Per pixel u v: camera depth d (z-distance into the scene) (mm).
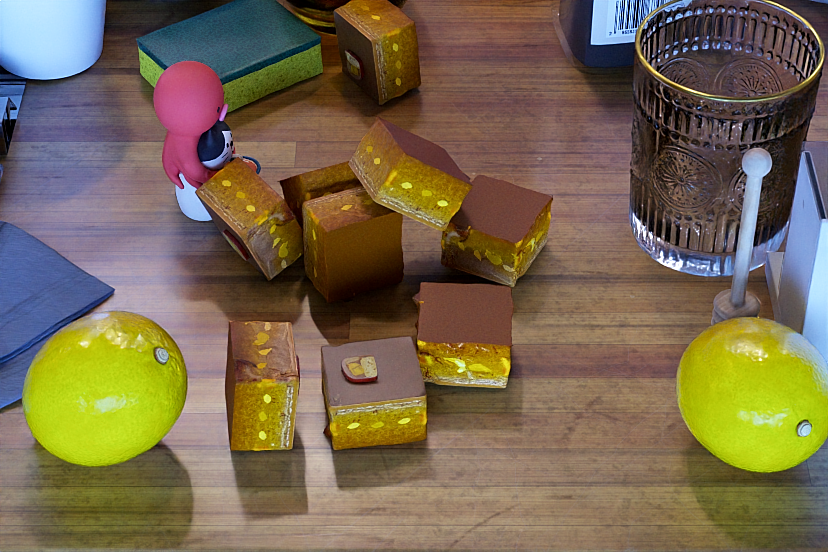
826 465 811
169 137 907
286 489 801
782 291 859
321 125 990
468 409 836
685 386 792
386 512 792
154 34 1011
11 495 799
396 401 804
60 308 880
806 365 771
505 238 877
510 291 852
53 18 988
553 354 862
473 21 1061
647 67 845
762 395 765
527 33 1053
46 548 778
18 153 973
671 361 858
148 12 1069
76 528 785
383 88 997
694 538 781
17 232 920
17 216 936
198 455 816
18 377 848
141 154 972
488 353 829
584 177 957
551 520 788
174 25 1017
